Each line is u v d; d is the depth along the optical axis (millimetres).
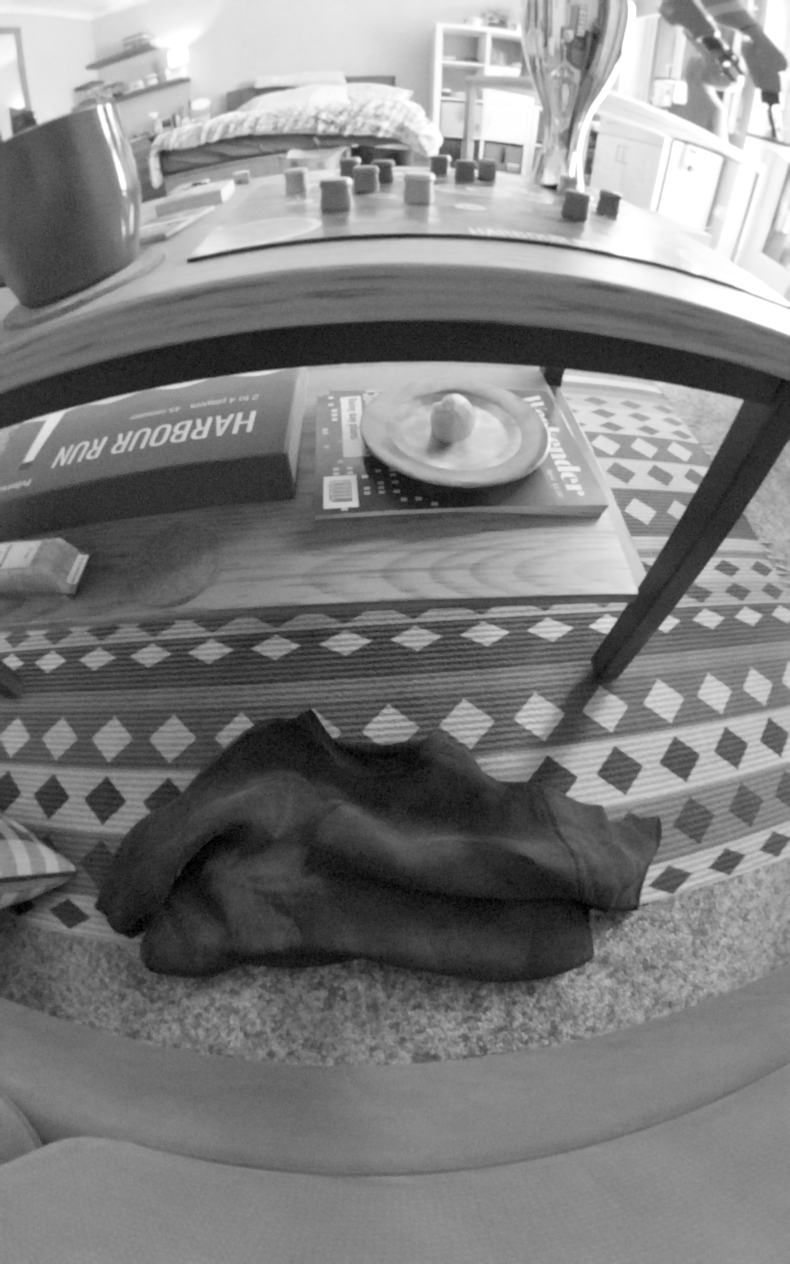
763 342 169
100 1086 152
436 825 439
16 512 416
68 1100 124
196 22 1283
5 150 77
